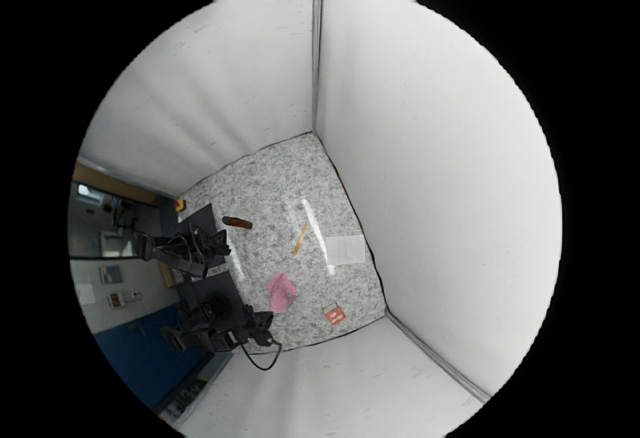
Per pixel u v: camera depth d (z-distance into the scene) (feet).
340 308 2.211
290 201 2.476
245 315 1.199
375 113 0.903
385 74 0.524
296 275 2.355
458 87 0.185
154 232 5.037
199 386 3.357
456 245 0.664
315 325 2.263
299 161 2.554
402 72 0.410
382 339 1.694
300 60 0.969
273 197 2.480
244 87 1.121
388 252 1.801
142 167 1.061
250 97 1.332
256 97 1.374
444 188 0.627
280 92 1.440
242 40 0.409
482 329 0.316
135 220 4.826
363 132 1.212
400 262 1.526
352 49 0.521
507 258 0.237
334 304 2.230
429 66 0.229
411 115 0.617
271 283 2.321
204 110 1.130
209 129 1.492
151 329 1.906
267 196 2.481
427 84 0.343
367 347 1.683
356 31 0.304
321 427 0.399
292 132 2.468
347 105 1.181
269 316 1.440
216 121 1.437
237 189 2.490
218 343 0.823
